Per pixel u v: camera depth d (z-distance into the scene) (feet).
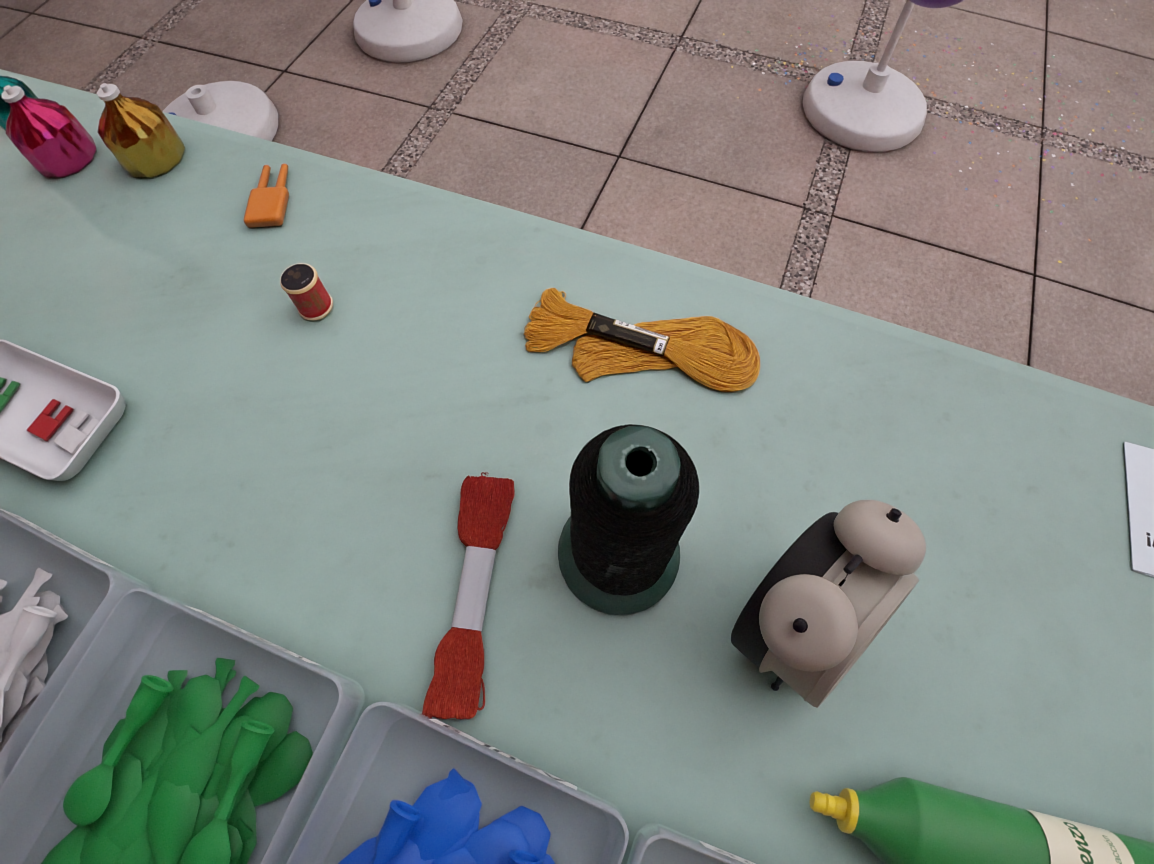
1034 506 1.389
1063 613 1.285
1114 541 1.350
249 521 1.398
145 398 1.542
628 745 1.192
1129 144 5.406
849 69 5.526
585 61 5.932
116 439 1.492
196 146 1.944
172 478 1.446
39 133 1.767
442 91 5.773
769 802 1.145
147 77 5.969
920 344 1.583
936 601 1.301
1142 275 4.743
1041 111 5.593
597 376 1.544
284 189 1.807
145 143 1.789
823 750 1.182
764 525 1.380
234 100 5.417
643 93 5.714
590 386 1.540
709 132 5.476
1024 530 1.365
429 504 1.411
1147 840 1.098
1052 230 4.949
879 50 5.986
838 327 1.608
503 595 1.321
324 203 1.823
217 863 1.032
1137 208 5.056
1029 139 5.432
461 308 1.648
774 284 4.726
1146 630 1.265
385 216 1.796
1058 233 4.935
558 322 1.590
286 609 1.312
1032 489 1.407
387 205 1.815
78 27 6.392
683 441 1.472
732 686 1.236
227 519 1.400
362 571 1.346
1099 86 5.763
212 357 1.592
